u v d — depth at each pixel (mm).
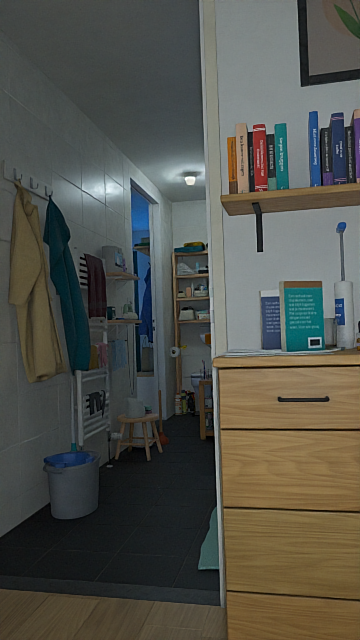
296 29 1703
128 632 1602
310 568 1241
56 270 2848
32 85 2867
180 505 2759
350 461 1224
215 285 1739
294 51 1704
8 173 2555
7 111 2600
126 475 3382
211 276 1743
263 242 1719
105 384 3624
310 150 1541
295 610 1247
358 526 1219
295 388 1253
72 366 2835
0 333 2462
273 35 1719
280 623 1255
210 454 3878
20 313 2520
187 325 6058
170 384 5721
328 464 1235
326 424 1237
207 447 4115
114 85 3192
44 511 2740
